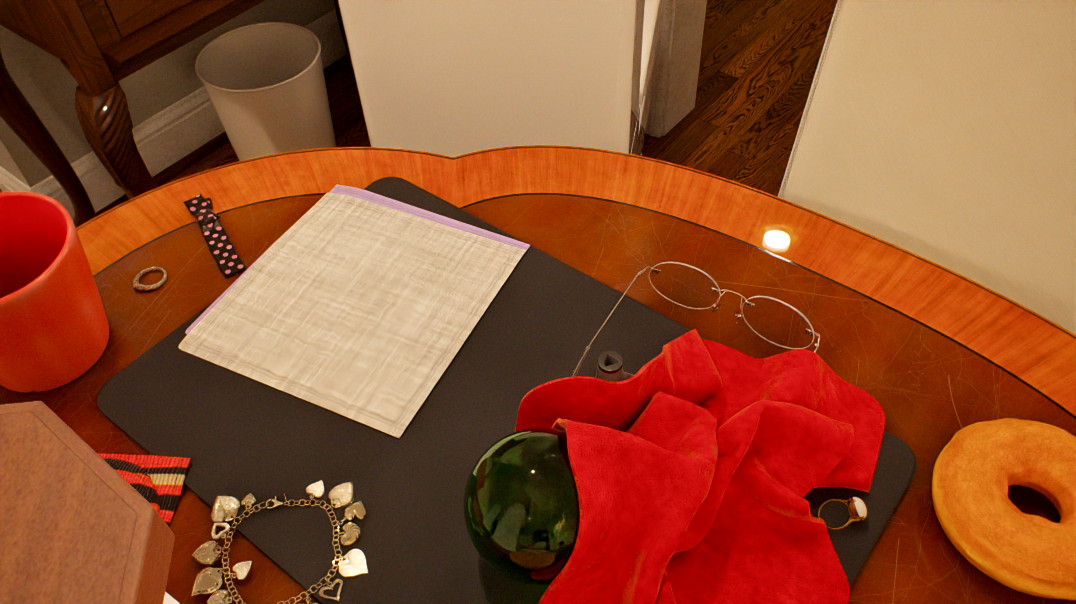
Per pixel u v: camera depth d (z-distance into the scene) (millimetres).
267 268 632
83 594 189
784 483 481
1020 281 778
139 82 1788
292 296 613
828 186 838
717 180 686
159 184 1897
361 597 466
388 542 487
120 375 575
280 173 714
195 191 704
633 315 591
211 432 541
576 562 421
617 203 673
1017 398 538
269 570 483
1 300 497
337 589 470
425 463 520
